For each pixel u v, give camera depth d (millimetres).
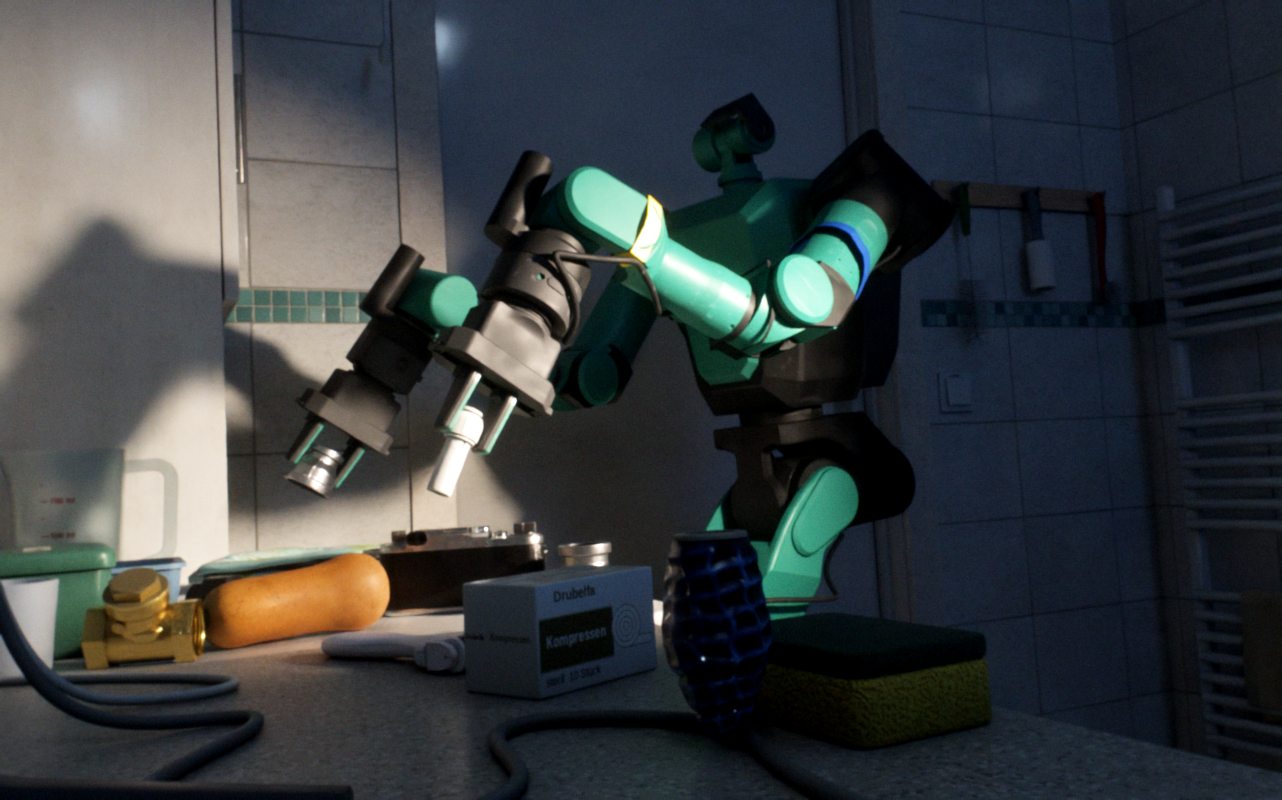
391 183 1849
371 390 1358
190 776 400
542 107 2074
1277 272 2166
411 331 1363
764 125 1520
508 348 1012
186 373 1326
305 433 1342
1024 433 2392
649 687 510
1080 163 2540
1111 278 2547
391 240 1840
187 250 1339
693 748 397
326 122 1813
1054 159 2506
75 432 1270
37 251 1271
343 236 1807
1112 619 2448
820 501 1471
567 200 1051
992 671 2292
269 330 1743
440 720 468
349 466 1369
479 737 433
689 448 2138
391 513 1796
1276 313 2174
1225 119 2363
